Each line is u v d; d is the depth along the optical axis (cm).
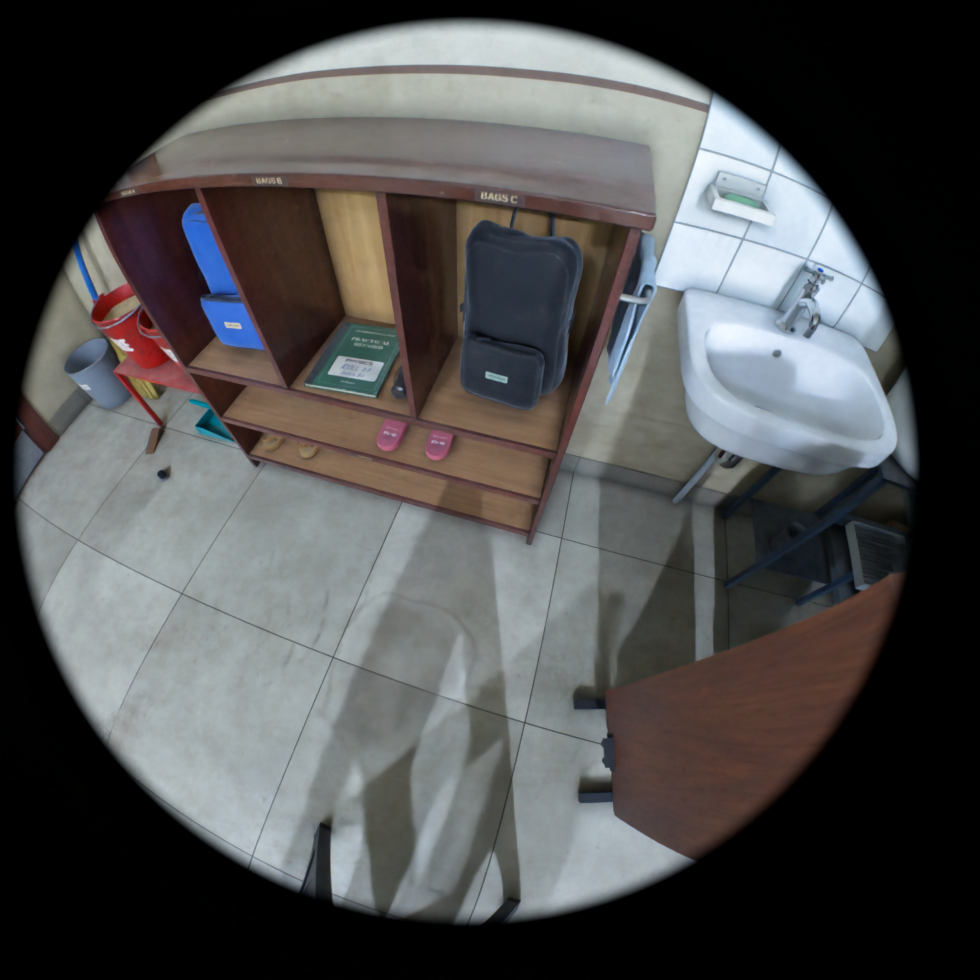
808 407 82.0
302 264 95.5
